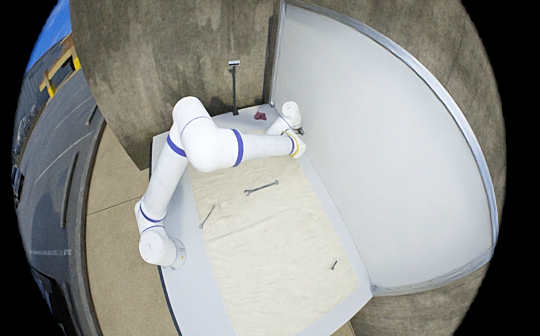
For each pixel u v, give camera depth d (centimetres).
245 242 90.5
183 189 105.5
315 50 82.6
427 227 37.3
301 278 79.6
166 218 92.5
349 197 90.9
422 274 35.0
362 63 56.4
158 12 74.9
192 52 118.0
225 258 84.0
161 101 138.4
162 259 58.2
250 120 147.7
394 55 38.9
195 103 52.2
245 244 89.8
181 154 53.5
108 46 66.9
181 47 109.4
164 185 57.5
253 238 92.2
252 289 75.2
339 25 58.1
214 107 176.2
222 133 47.9
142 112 134.4
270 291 75.0
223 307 67.5
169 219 92.5
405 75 37.8
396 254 55.4
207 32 109.7
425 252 36.3
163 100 138.9
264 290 75.2
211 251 85.3
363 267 81.1
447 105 21.5
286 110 88.6
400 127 48.0
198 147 42.2
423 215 40.1
